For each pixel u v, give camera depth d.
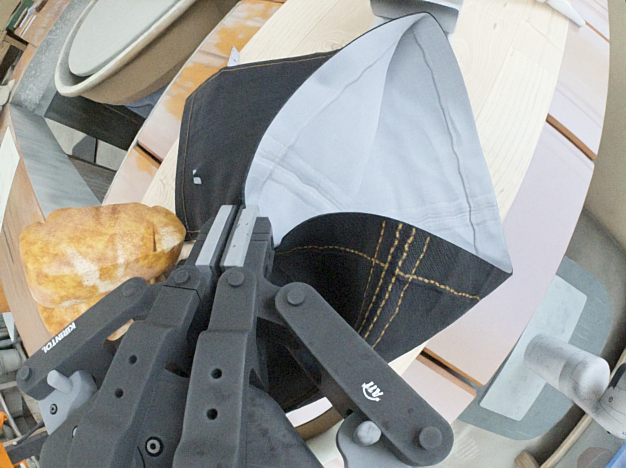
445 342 0.129
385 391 0.051
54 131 1.423
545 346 0.387
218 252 0.087
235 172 0.132
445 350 0.128
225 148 0.142
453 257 0.083
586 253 0.655
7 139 0.319
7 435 0.655
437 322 0.091
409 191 0.136
